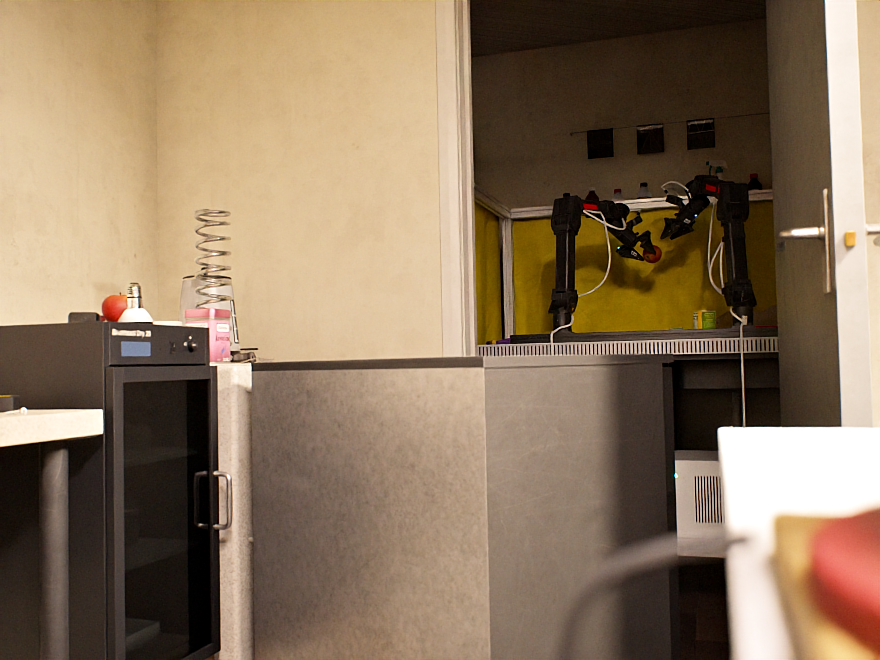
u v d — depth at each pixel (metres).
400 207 2.200
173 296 2.401
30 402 1.395
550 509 1.300
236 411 1.671
